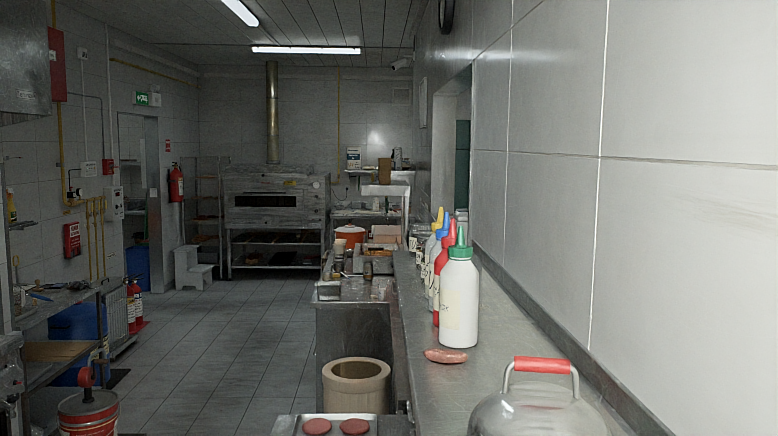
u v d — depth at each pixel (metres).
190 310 6.284
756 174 0.499
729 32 0.539
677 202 0.629
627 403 0.728
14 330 2.989
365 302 3.453
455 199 3.420
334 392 2.647
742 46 0.520
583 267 0.911
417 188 4.510
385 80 8.319
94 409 3.099
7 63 2.413
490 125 1.660
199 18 5.153
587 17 0.902
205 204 8.458
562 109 1.020
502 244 1.492
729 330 0.536
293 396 4.185
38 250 4.374
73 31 4.854
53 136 4.565
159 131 6.802
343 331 3.471
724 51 0.547
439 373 0.884
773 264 0.477
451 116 3.281
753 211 0.503
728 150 0.539
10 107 2.436
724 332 0.543
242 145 8.370
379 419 1.985
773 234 0.478
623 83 0.769
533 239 1.200
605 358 0.822
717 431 0.553
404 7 4.647
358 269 4.152
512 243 1.383
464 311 0.981
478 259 1.766
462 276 0.974
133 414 3.881
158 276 6.942
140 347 5.141
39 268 4.389
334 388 2.636
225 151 8.373
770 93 0.482
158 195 6.824
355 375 2.931
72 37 4.839
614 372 0.791
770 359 0.480
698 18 0.591
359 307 3.455
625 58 0.764
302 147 8.399
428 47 3.656
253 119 8.329
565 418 0.609
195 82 8.144
